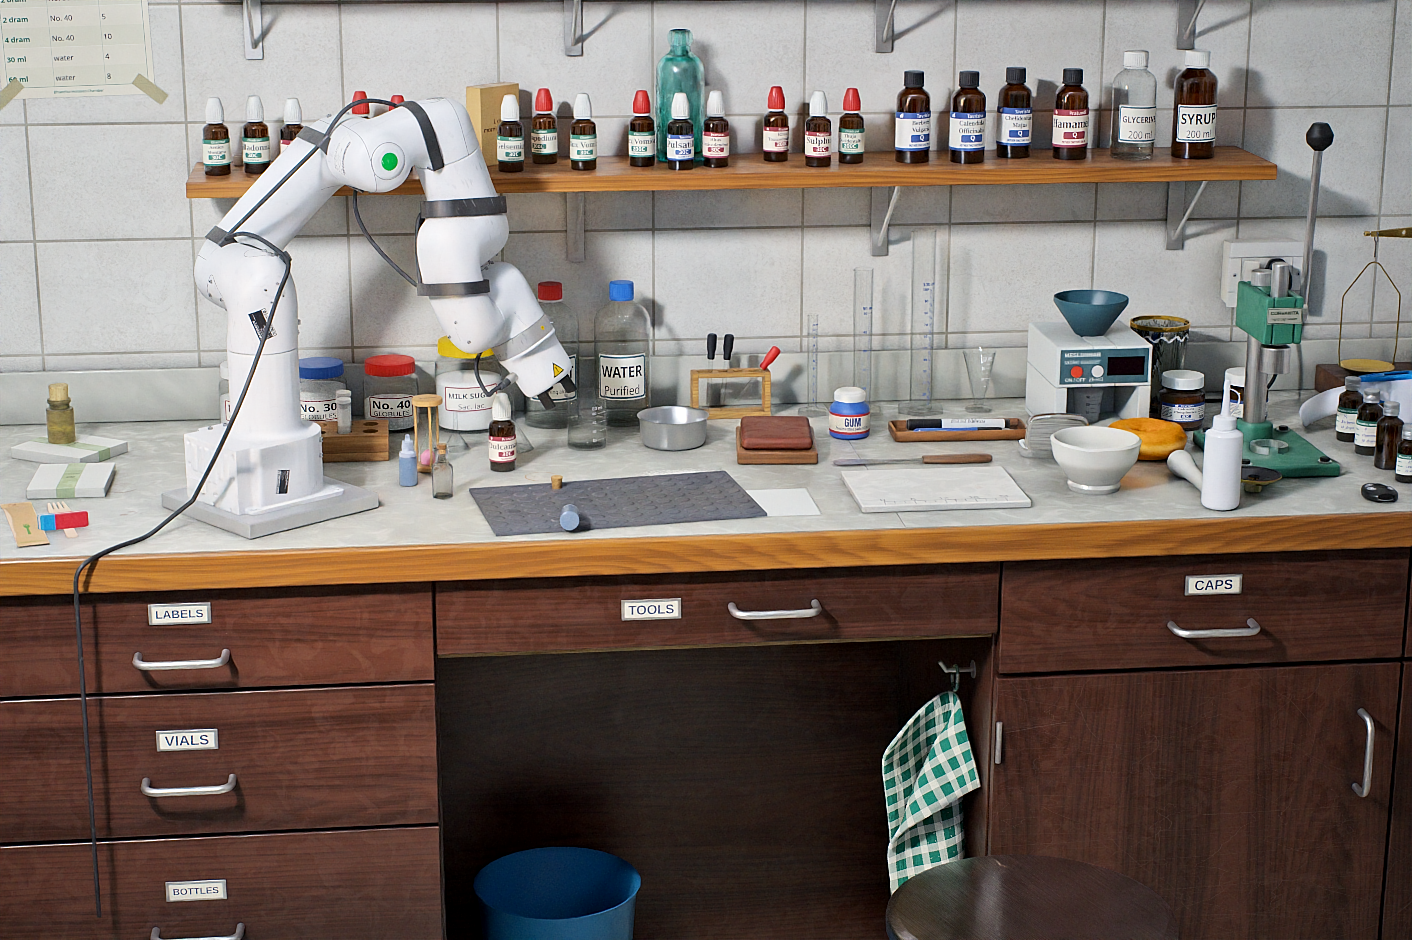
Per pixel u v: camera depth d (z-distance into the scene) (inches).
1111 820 116.39
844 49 127.96
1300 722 116.17
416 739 111.16
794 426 122.76
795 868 139.50
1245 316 121.09
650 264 129.82
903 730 117.44
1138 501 114.80
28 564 106.06
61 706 108.77
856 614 112.04
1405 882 119.16
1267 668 115.25
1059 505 114.14
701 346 131.35
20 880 110.74
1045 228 131.83
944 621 112.65
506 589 109.74
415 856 112.69
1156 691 114.86
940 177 123.54
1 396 127.09
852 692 137.00
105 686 108.76
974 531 110.80
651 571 109.50
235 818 111.16
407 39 125.18
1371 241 134.21
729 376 128.55
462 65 125.86
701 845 138.43
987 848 116.89
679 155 122.85
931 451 123.12
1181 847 117.21
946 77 128.99
